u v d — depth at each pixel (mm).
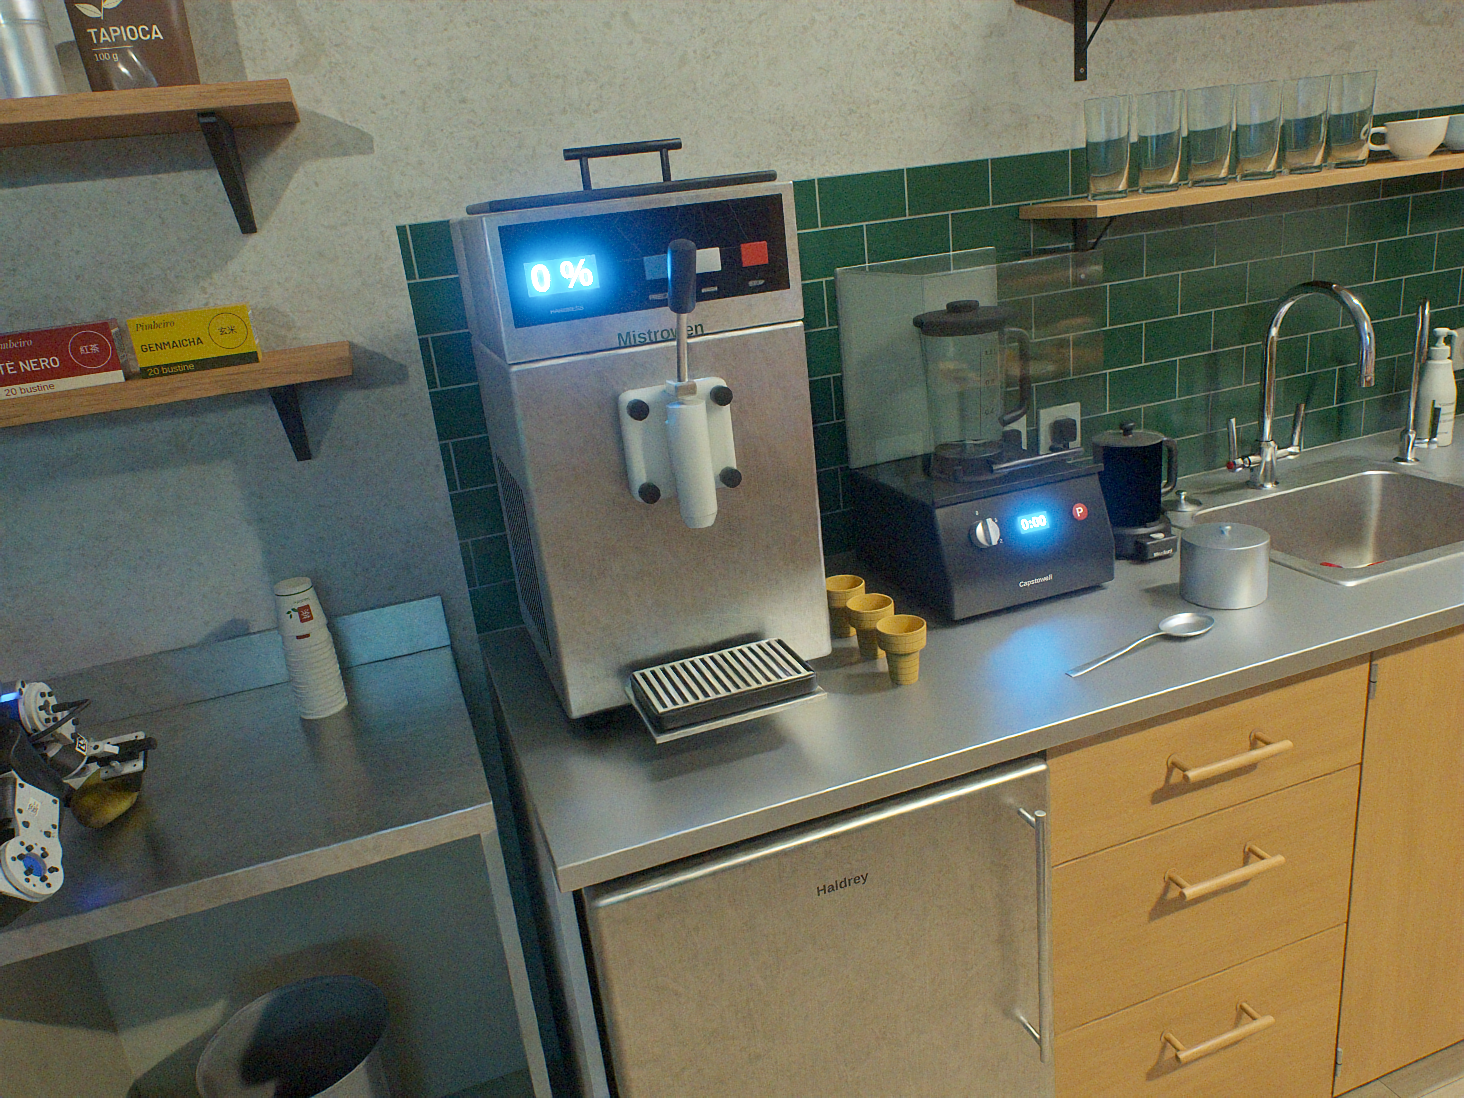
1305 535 1881
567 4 1431
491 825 1165
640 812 1106
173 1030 1614
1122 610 1455
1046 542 1481
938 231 1698
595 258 1117
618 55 1470
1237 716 1344
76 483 1389
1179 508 1805
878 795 1133
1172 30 1741
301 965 1655
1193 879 1397
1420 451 1987
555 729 1302
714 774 1162
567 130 1474
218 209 1360
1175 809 1351
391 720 1375
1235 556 1395
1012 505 1474
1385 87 1912
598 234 1111
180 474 1427
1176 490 1923
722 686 1224
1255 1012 1477
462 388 1519
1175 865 1379
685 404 1122
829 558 1779
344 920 1659
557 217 1094
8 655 1416
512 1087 1803
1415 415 2012
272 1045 1501
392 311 1461
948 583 1440
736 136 1553
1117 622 1420
